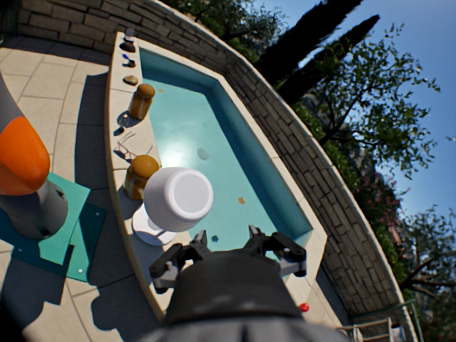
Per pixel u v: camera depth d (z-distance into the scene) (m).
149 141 0.744
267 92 2.545
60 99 0.785
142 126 0.761
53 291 0.285
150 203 0.330
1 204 0.116
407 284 2.908
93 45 1.278
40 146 0.168
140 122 0.764
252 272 0.066
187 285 0.058
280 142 2.451
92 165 0.824
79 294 0.376
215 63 2.686
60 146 0.681
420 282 2.526
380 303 1.347
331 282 1.926
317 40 4.313
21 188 0.128
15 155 0.107
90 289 0.434
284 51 4.724
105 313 0.405
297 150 2.284
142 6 1.265
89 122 0.943
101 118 1.050
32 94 0.574
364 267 1.618
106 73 1.318
